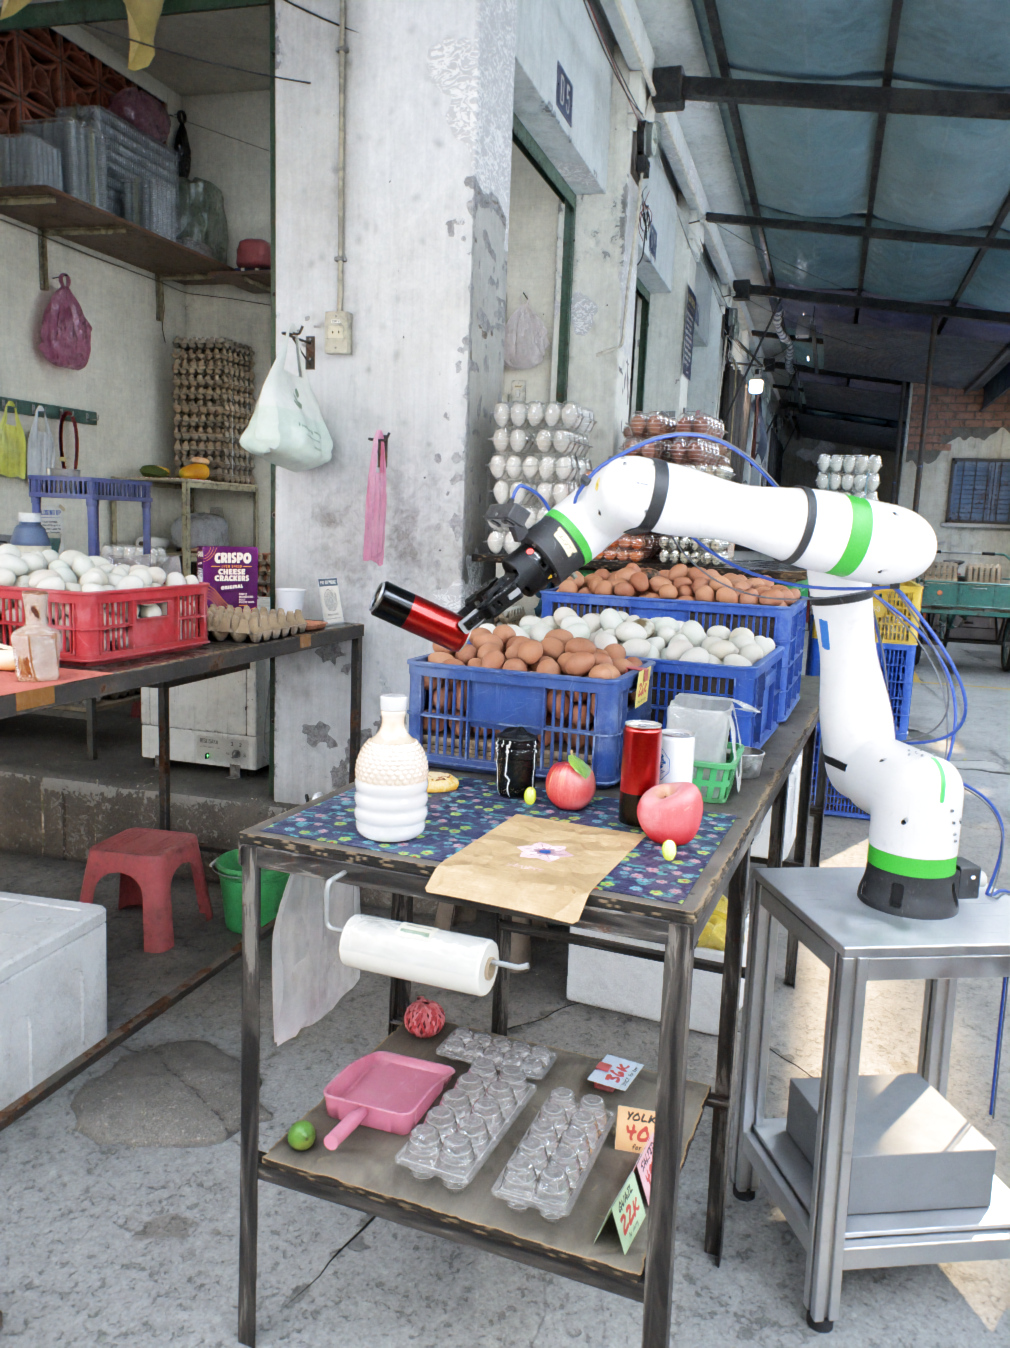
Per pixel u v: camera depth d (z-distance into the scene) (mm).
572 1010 2612
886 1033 2568
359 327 3014
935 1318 1659
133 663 2127
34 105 4471
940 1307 1682
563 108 3986
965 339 8804
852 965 1525
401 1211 1419
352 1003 2603
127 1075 2191
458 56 2829
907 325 9180
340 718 3201
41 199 4042
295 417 2841
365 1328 1585
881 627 4316
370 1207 1438
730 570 2736
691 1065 2374
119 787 3468
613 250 4813
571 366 4940
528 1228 1369
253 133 5300
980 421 11676
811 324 9084
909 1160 1661
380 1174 1466
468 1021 2534
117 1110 2060
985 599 8903
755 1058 1868
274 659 3283
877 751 1739
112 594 2091
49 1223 1789
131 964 2779
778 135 5186
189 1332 1568
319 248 3019
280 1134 2055
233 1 3036
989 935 1591
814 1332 1616
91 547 2639
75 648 2051
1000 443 11650
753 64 4570
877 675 1800
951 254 6731
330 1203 1859
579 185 4684
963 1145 1688
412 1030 1826
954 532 11905
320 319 3047
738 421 9690
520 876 1297
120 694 3925
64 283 4691
